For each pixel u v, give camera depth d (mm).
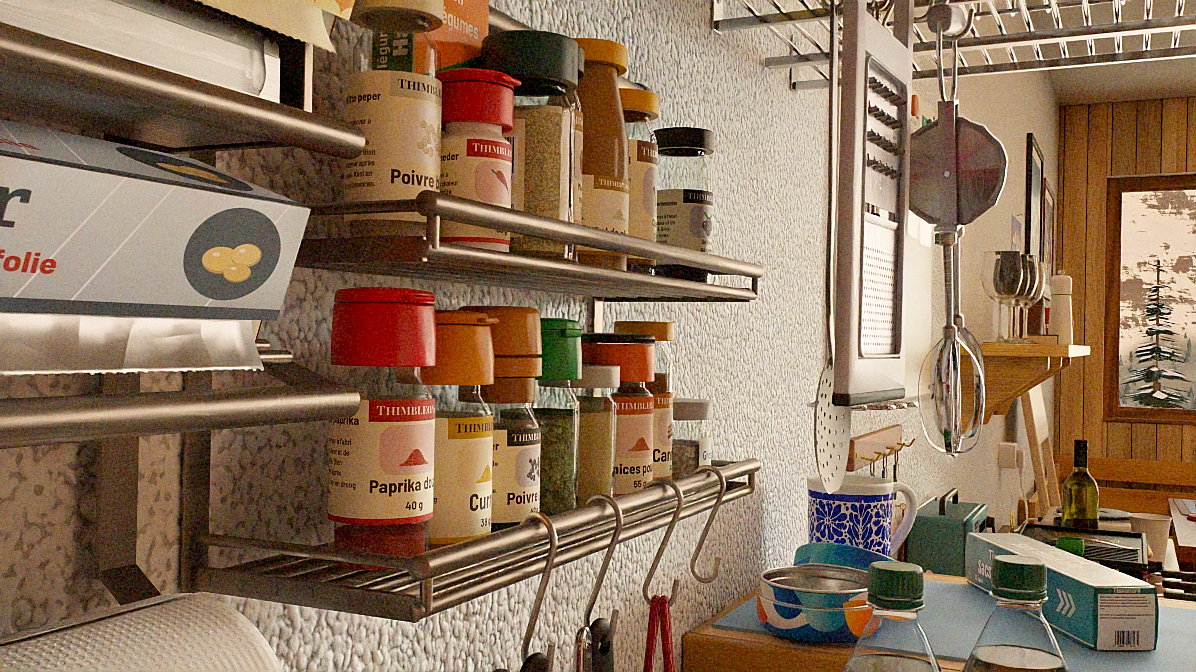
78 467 378
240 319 317
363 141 345
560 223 450
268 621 462
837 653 845
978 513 1733
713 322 947
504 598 636
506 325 476
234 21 355
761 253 1066
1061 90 4790
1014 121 3254
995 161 697
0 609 353
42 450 365
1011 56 1041
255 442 453
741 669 865
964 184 706
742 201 1012
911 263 1738
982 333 2644
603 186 548
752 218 1040
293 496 474
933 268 1985
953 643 868
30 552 362
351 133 340
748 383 1036
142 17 292
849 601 857
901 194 653
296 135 320
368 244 385
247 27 353
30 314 259
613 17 757
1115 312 5053
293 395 320
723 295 646
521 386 482
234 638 322
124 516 379
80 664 283
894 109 642
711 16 931
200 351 303
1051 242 4629
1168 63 4317
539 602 442
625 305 782
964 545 1663
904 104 643
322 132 328
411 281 549
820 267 1269
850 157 570
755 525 1061
